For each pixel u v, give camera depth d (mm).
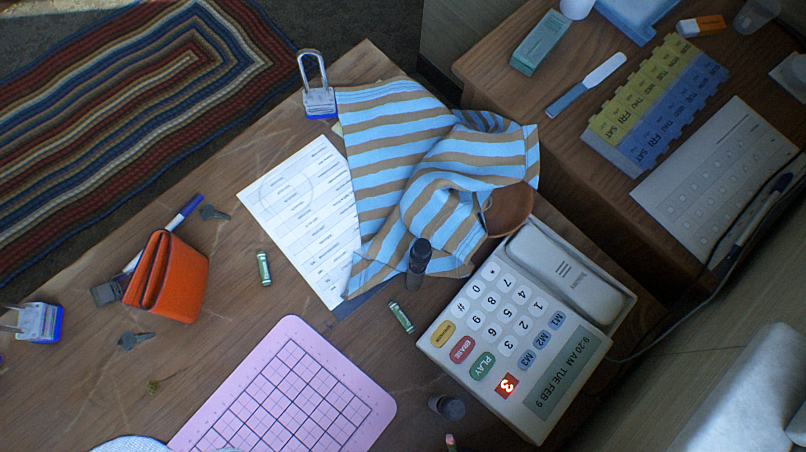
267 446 536
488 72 623
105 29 1530
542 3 659
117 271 586
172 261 492
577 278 570
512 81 620
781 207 587
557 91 620
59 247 1333
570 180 635
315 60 1546
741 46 654
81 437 532
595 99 619
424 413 557
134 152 1419
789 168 603
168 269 484
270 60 1530
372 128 644
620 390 587
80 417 537
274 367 560
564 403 516
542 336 542
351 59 688
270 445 536
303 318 581
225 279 589
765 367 308
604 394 573
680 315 625
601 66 631
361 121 650
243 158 636
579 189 634
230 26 1560
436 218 582
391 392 561
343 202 624
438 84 1506
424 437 549
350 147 640
